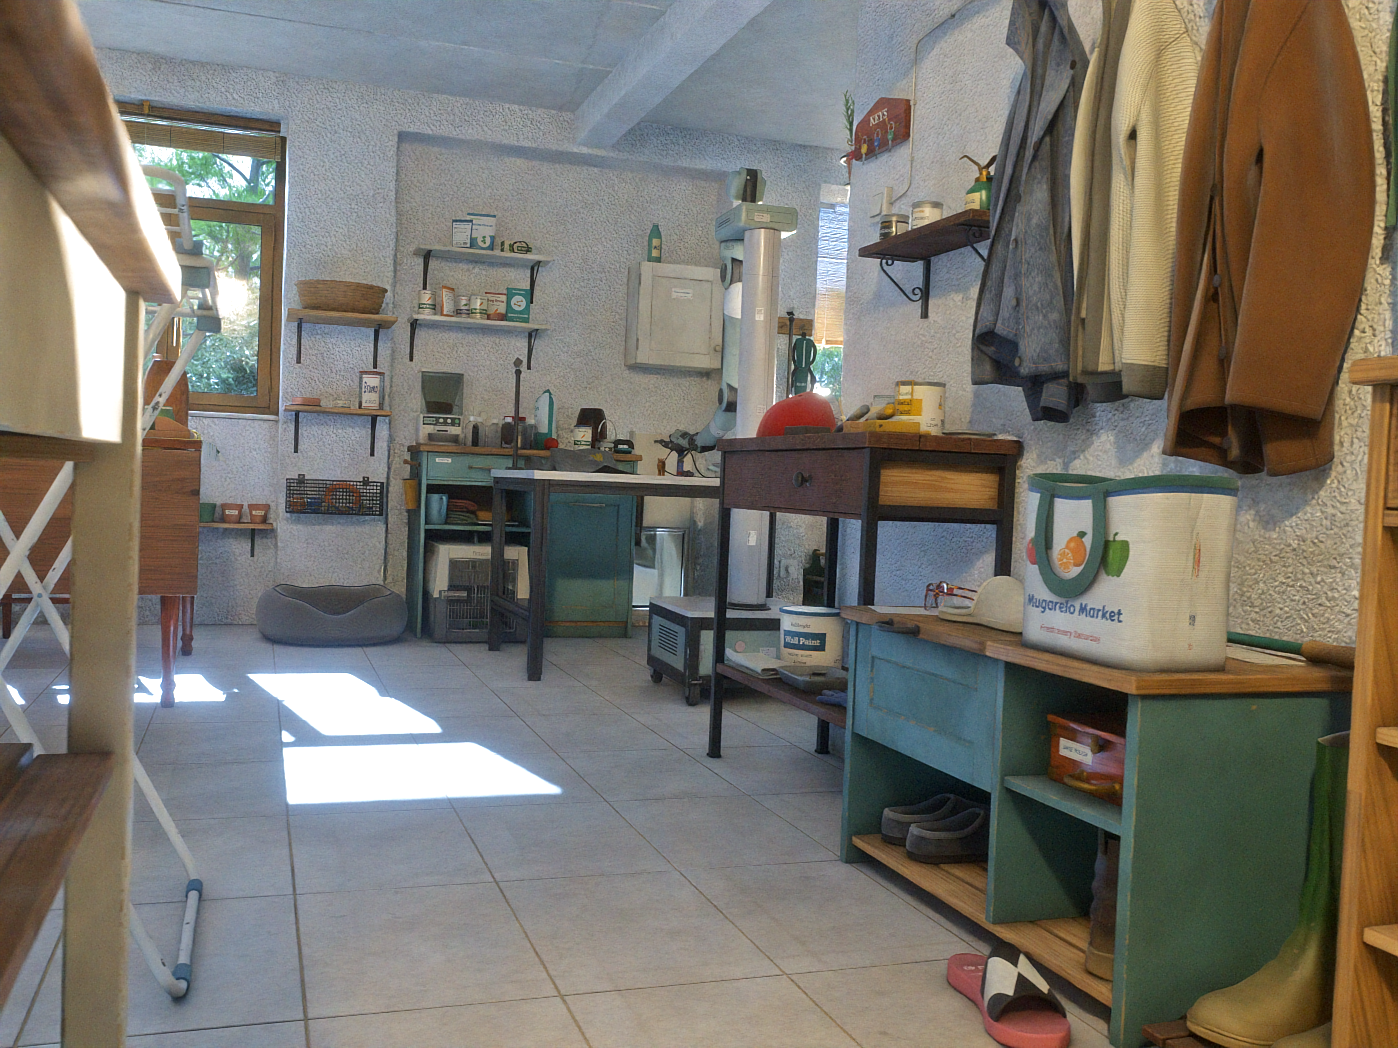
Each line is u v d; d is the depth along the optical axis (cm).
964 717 203.2
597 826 258.5
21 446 96.1
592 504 555.6
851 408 334.9
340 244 543.4
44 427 63.9
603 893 216.9
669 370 618.4
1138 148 204.4
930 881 213.4
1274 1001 155.3
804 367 608.6
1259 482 197.9
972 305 279.0
